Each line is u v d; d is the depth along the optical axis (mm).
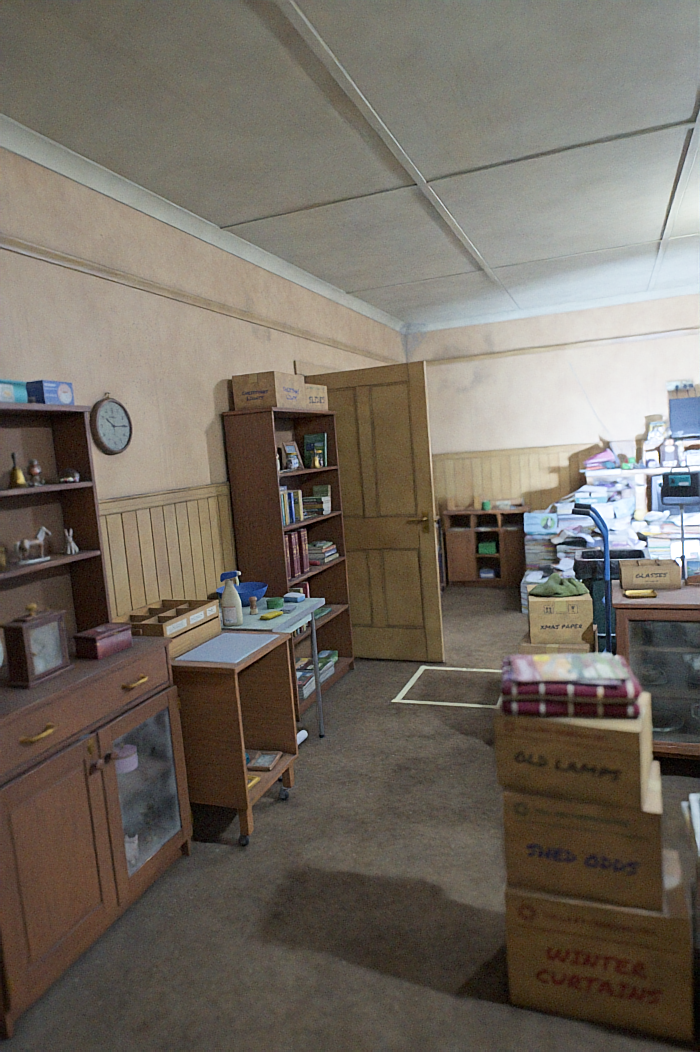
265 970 1986
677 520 5949
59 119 2402
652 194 3668
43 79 2150
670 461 5994
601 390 6601
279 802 2938
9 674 2070
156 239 3247
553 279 5519
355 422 4630
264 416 3624
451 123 2665
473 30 2069
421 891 2282
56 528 2563
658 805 1652
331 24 1986
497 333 6881
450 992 1855
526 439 6916
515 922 1770
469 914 2153
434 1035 1724
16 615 2379
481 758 3196
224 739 2542
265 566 3744
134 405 3056
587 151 3035
